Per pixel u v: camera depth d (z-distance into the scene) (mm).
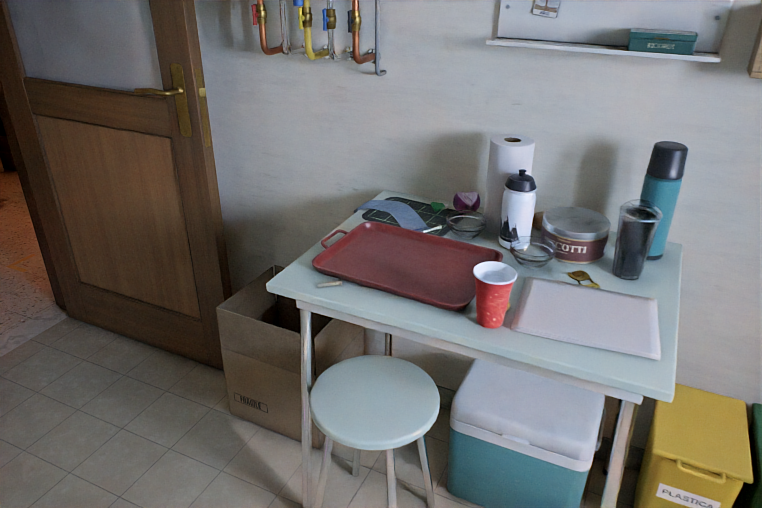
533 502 1577
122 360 2233
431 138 1626
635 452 1765
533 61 1427
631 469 1795
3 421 1948
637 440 1754
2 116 2174
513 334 1106
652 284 1272
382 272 1302
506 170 1398
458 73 1518
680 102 1330
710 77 1285
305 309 1315
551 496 1540
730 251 1419
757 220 1365
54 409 2000
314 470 1781
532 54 1421
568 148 1479
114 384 2114
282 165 1885
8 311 2517
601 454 1821
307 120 1773
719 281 1459
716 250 1432
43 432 1907
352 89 1666
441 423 1958
